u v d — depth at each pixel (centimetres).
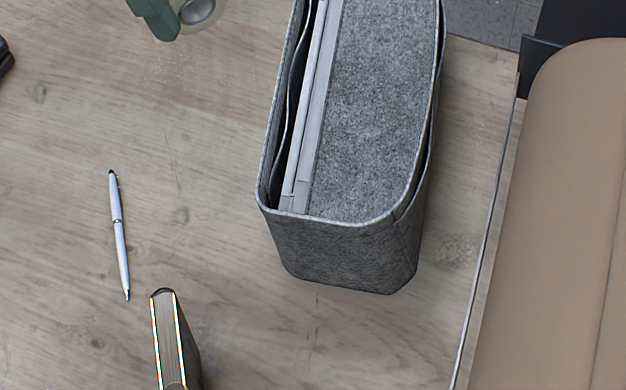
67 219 108.9
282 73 98.5
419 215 99.7
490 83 112.1
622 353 71.0
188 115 113.3
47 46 119.1
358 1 103.9
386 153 96.1
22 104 115.9
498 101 111.0
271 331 101.7
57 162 112.1
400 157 95.8
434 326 100.6
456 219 105.3
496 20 226.0
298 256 99.0
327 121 98.1
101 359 101.7
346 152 96.4
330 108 98.7
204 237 106.7
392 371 98.9
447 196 106.6
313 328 101.5
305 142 97.6
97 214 108.9
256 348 101.1
